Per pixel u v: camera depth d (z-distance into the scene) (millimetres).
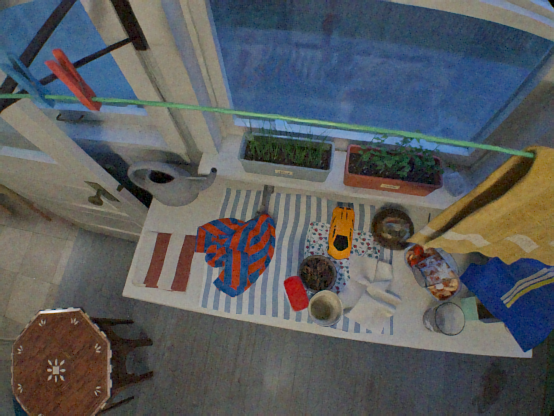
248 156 841
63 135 707
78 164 803
